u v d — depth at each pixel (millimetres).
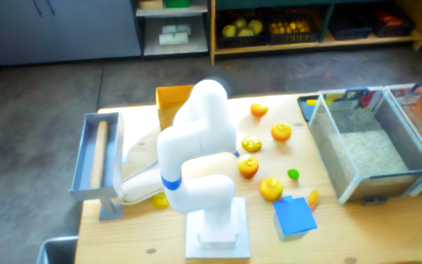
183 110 780
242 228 999
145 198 1045
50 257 1444
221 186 780
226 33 2749
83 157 988
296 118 1312
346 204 1063
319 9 3184
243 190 1099
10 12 2361
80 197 890
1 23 2422
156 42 2889
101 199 961
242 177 1132
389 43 2953
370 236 992
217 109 646
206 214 885
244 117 1318
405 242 980
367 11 2994
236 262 946
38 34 2526
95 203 1072
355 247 971
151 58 2889
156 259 953
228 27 2744
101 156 967
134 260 952
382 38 2862
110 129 1074
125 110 1348
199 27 3040
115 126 1082
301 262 944
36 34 2524
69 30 2530
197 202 769
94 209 1058
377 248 968
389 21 2870
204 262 947
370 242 980
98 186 903
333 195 1085
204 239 902
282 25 2926
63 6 2368
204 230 919
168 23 3087
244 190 1099
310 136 1251
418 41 2922
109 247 977
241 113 1333
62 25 2489
